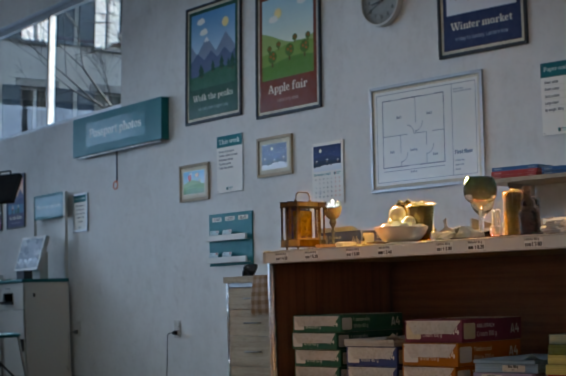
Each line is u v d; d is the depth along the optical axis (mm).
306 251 3744
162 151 9061
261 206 8264
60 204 10030
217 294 8638
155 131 8993
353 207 7644
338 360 3747
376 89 7441
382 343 3601
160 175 9087
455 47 6993
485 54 6852
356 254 3593
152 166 9159
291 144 8010
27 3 10573
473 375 3459
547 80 6548
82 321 9953
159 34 9065
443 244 3355
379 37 7430
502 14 6739
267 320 7242
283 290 3934
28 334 9713
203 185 8697
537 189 6644
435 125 7128
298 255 3770
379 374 3618
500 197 6826
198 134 8739
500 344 3543
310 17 7848
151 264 9204
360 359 3669
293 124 8010
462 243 3308
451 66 7034
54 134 10213
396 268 4292
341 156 7690
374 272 4248
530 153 6665
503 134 6790
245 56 8340
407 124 7283
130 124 9229
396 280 4295
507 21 6717
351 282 4164
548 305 3840
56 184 10200
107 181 9614
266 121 8201
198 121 8708
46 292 9845
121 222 9483
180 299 8954
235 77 8408
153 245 9177
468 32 6920
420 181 7229
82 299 9940
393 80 7362
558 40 6491
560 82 6488
